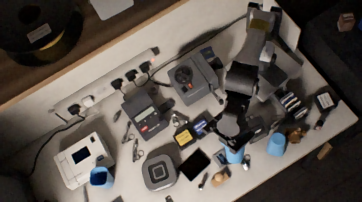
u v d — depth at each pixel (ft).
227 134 3.103
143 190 4.515
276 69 4.753
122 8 2.899
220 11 4.864
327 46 4.381
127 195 4.520
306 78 4.744
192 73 4.612
